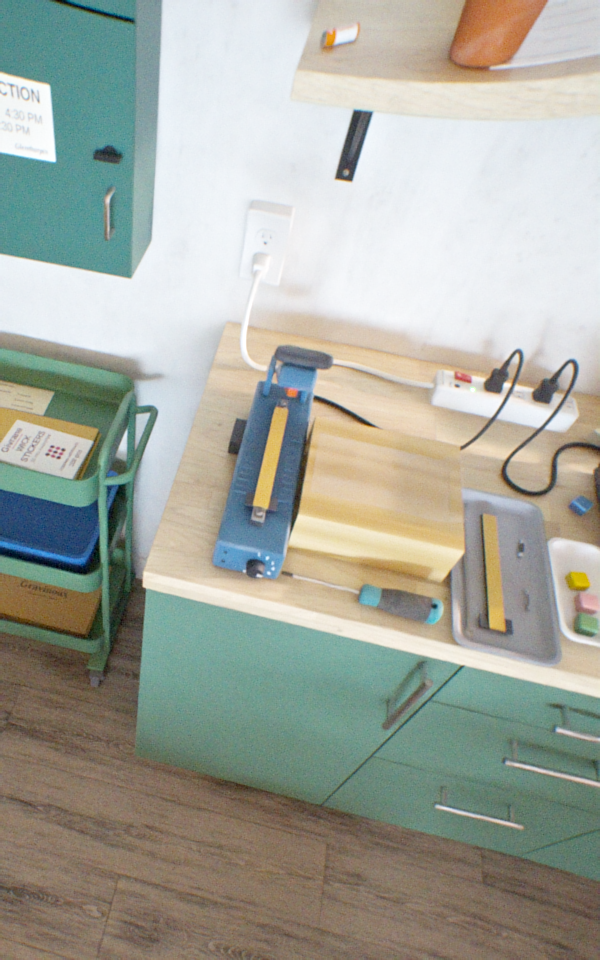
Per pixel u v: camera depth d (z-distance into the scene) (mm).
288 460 876
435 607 787
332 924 1394
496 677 854
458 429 1024
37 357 1256
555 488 959
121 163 863
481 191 906
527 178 886
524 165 877
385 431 905
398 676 913
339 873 1457
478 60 669
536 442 1018
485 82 656
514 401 1019
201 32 846
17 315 1267
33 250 999
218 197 995
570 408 1018
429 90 664
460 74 668
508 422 1043
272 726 1161
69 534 1453
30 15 771
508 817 1170
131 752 1592
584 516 929
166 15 845
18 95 830
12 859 1431
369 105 680
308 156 920
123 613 1828
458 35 674
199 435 979
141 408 1226
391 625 796
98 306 1206
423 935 1392
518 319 1032
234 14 828
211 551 847
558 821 1192
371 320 1097
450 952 1377
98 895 1400
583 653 790
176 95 901
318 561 849
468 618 804
